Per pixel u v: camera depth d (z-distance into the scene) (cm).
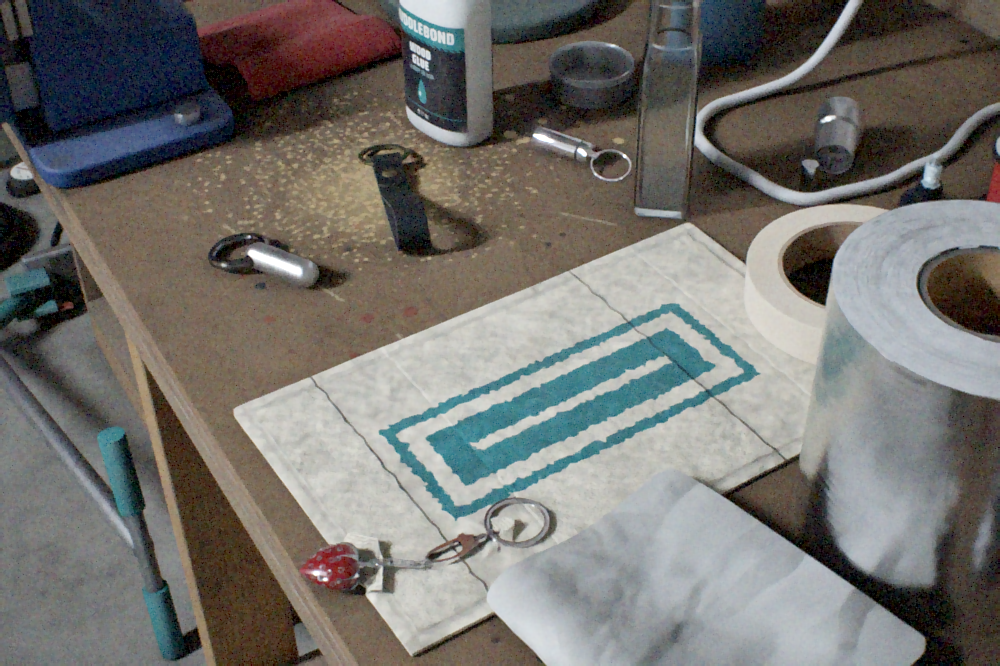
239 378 71.5
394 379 70.9
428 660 57.4
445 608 59.2
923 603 57.2
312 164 87.4
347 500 64.3
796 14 102.4
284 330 74.5
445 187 85.1
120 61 87.4
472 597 59.6
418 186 85.2
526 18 98.9
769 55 97.5
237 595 133.4
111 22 86.7
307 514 63.9
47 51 84.5
